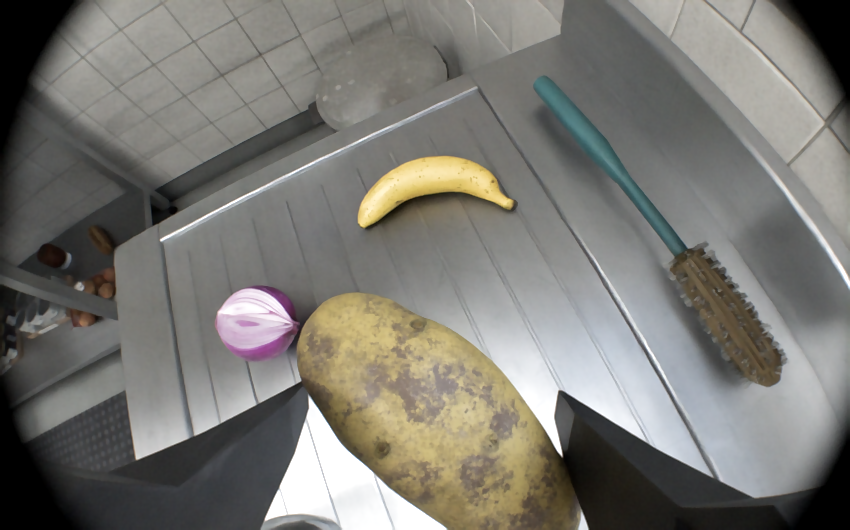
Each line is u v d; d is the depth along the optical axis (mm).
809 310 271
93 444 1319
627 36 341
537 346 341
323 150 452
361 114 843
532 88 430
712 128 297
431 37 1154
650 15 327
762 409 286
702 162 327
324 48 1335
